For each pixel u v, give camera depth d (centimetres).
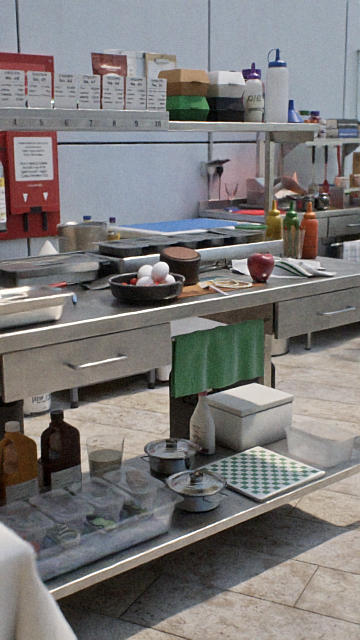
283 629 215.9
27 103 209.3
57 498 239.5
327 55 560.4
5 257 425.8
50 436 243.2
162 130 234.0
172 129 232.9
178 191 494.4
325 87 564.5
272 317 226.7
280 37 528.5
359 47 580.8
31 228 430.9
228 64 503.5
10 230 423.0
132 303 201.6
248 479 251.7
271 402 281.1
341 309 242.7
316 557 253.2
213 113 249.9
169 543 214.6
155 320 195.3
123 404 403.1
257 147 517.1
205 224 453.5
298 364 473.0
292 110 273.6
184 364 208.5
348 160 593.7
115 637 213.0
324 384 434.0
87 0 432.0
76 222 408.7
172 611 224.6
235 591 234.4
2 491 228.0
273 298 221.3
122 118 218.9
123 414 388.3
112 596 232.3
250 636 212.9
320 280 233.2
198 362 211.2
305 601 229.0
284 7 526.4
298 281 231.5
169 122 231.8
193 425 275.7
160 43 467.4
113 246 236.4
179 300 205.0
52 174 430.9
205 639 211.8
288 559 252.1
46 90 202.9
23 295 180.6
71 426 240.5
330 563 249.5
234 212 480.7
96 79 211.5
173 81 239.2
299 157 559.2
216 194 515.0
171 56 471.6
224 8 494.0
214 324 445.4
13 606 111.5
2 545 110.9
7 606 110.2
